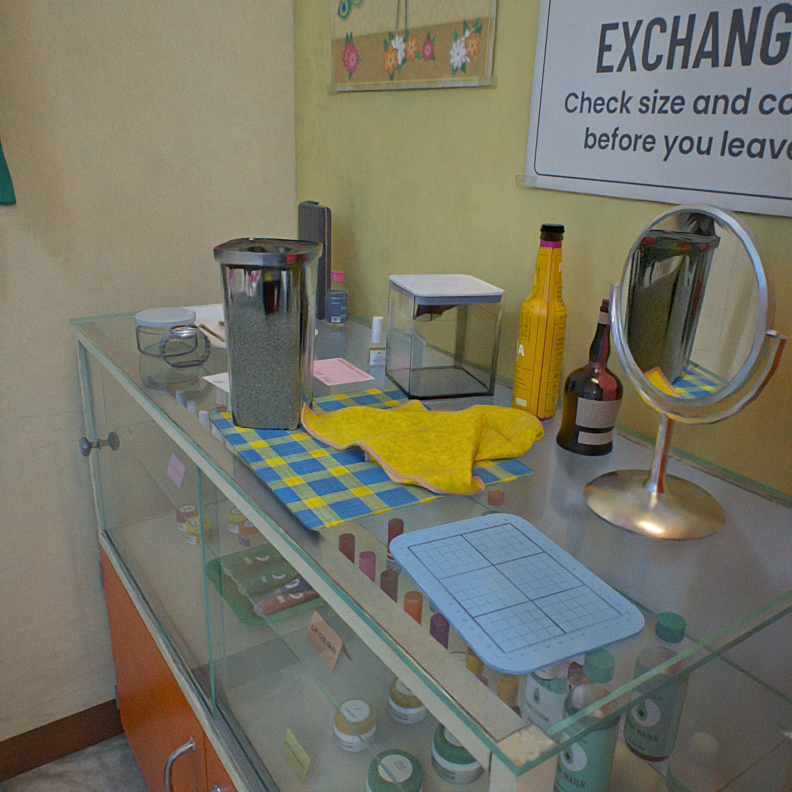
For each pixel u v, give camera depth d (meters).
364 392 0.946
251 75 1.345
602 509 0.660
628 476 0.707
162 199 1.322
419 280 0.955
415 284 0.927
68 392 1.331
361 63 1.191
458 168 1.046
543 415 0.873
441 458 0.740
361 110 1.224
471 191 1.032
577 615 0.521
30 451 1.324
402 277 0.969
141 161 1.282
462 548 0.599
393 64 1.122
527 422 0.814
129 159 1.270
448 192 1.073
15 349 1.259
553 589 0.550
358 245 1.302
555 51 0.861
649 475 0.711
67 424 1.347
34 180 1.198
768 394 0.721
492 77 0.961
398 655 0.488
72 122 1.204
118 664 1.450
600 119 0.824
